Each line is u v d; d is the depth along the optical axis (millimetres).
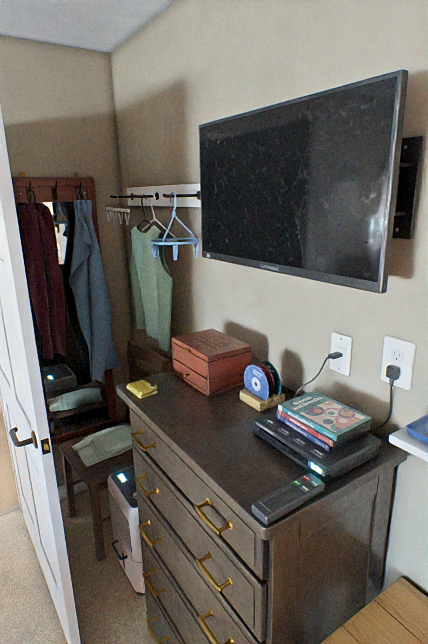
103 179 2260
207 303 1771
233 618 1058
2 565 2089
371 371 1127
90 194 2217
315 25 1085
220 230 1360
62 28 1815
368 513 1086
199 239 1627
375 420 1145
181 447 1085
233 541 979
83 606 1872
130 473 1963
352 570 1108
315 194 1005
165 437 1152
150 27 1768
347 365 1185
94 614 1835
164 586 1458
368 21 964
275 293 1398
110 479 1929
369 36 968
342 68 1041
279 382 1272
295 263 1101
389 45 933
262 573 907
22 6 1600
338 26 1030
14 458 2198
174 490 1237
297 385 1386
